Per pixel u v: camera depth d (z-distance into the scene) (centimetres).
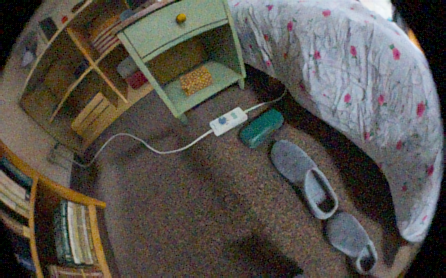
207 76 52.5
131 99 85.5
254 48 40.2
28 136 30.6
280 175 39.5
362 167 30.2
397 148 10.7
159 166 53.9
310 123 44.3
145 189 50.5
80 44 39.4
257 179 41.0
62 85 63.5
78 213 36.1
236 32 38.5
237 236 34.4
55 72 50.8
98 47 52.5
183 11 26.7
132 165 58.9
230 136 51.3
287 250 28.4
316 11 15.5
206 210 40.7
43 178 23.1
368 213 22.8
